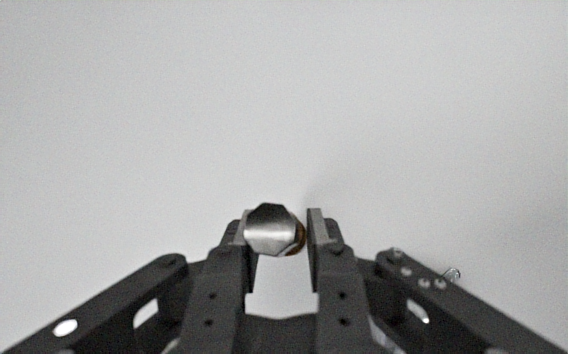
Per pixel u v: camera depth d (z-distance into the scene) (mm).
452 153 186
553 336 156
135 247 200
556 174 175
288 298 178
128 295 86
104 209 210
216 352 58
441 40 206
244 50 227
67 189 218
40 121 237
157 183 209
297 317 79
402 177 187
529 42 197
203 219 198
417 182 185
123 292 87
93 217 210
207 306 73
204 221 198
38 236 212
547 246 166
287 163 200
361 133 198
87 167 221
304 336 71
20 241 213
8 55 260
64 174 222
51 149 229
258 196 197
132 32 247
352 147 196
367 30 216
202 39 235
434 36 208
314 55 217
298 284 180
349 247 108
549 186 174
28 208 219
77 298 197
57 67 249
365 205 186
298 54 219
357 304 73
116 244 202
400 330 96
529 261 166
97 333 76
